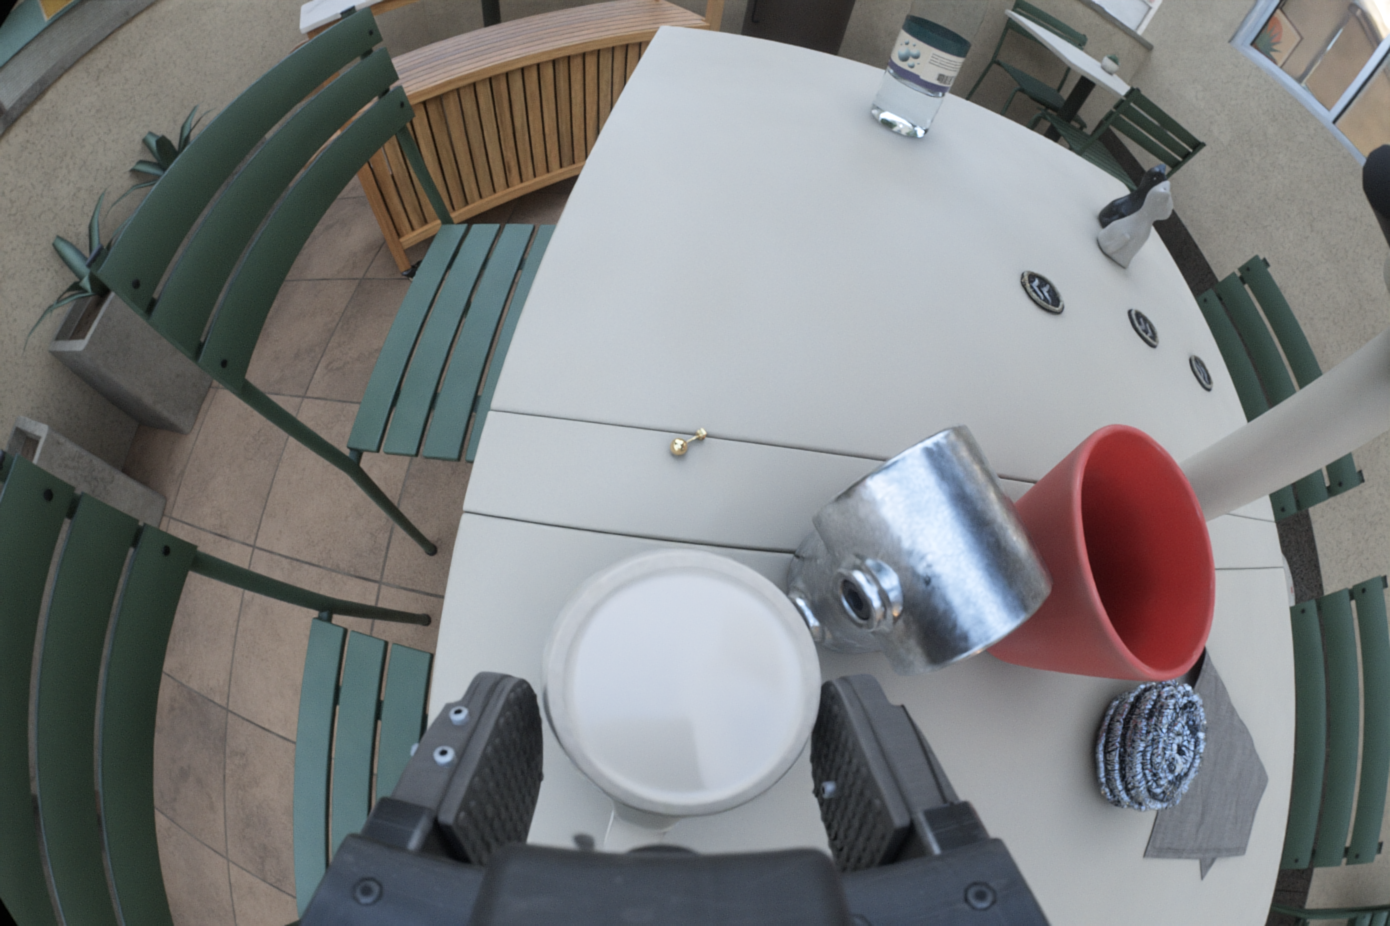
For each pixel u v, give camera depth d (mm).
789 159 341
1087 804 180
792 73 424
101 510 157
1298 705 330
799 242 300
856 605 145
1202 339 386
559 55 840
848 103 409
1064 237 383
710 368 250
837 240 307
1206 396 341
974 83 1971
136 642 182
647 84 371
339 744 369
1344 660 268
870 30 1825
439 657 177
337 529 862
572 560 203
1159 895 150
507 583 194
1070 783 185
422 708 407
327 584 814
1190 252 1456
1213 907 137
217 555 767
